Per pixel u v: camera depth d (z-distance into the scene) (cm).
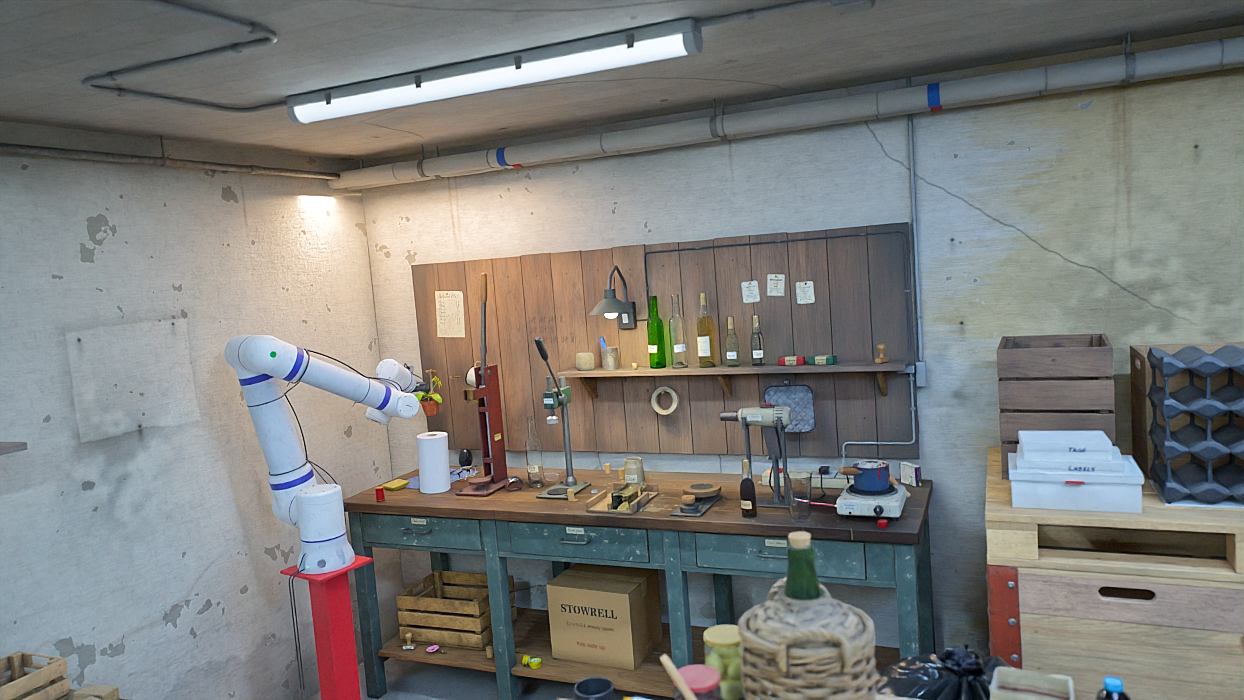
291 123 300.7
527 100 291.8
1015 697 148.3
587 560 315.2
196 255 324.0
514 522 325.6
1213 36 271.3
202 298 325.8
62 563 275.4
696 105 327.8
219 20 176.1
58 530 274.6
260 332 350.4
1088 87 277.9
